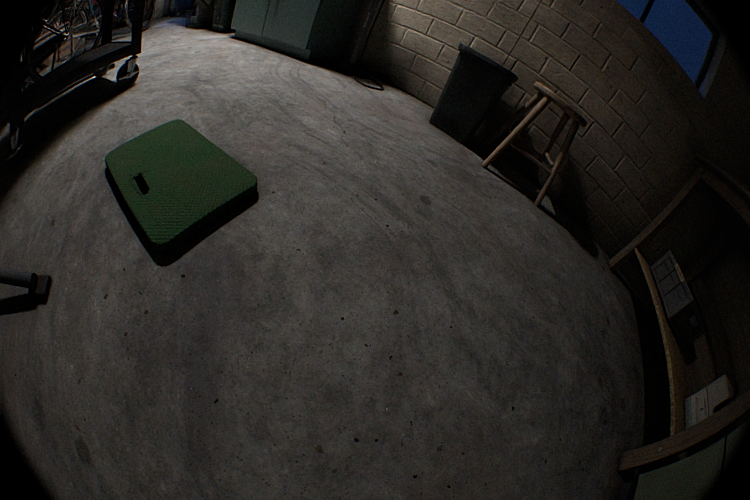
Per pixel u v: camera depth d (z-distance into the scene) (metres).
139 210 0.324
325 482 0.236
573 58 0.744
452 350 0.429
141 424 0.179
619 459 0.340
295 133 0.667
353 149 0.711
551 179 0.915
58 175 0.266
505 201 0.884
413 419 0.331
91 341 0.195
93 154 0.354
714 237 0.542
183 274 0.333
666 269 0.693
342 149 0.692
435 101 1.285
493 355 0.451
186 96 0.627
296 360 0.331
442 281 0.522
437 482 0.272
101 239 0.283
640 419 0.462
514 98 1.047
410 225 0.592
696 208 0.611
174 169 0.404
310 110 0.788
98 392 0.163
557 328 0.570
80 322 0.196
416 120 1.062
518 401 0.401
